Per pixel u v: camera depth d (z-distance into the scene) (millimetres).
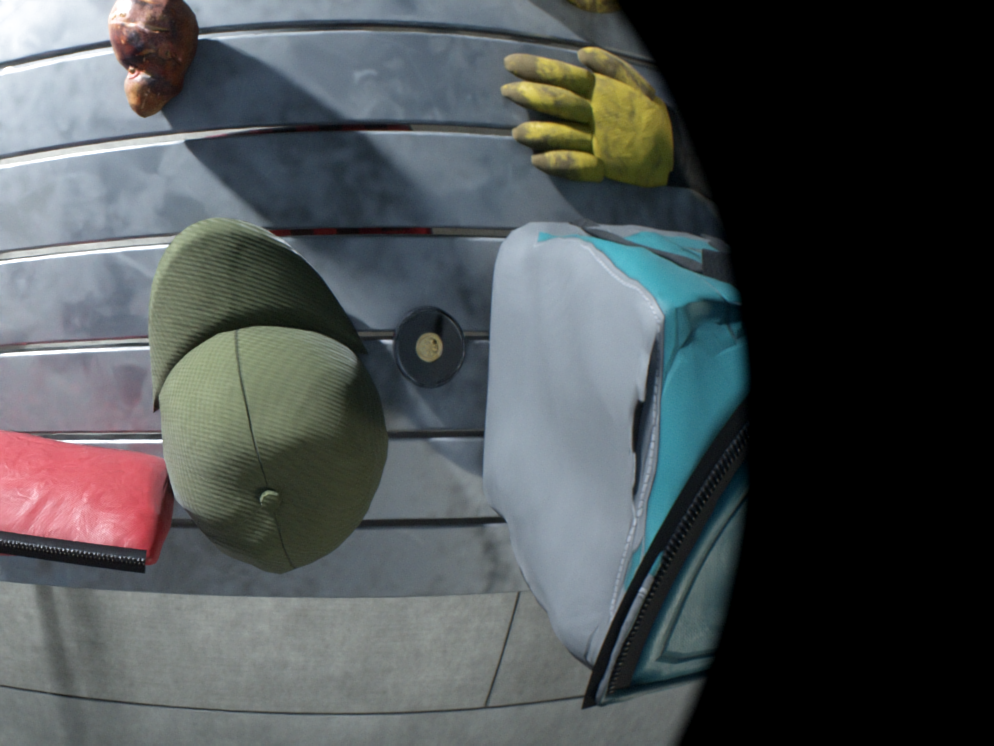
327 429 347
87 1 381
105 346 474
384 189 357
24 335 489
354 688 1208
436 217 348
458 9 286
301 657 1232
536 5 255
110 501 423
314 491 354
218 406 368
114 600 1350
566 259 227
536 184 308
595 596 194
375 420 373
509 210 323
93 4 381
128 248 438
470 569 413
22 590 1431
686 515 142
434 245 355
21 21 403
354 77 337
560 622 214
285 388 357
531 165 305
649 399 157
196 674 1341
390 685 1173
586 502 219
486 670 1072
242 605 1242
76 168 430
